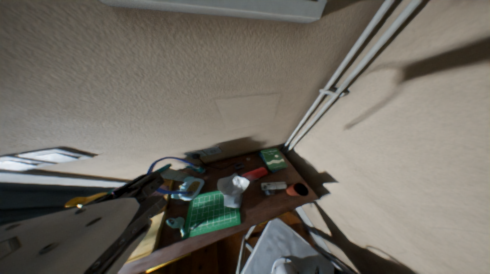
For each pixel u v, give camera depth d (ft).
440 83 0.571
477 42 0.467
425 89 0.618
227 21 0.527
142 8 0.426
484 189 0.552
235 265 2.301
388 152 0.856
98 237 0.178
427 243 0.813
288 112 1.384
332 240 1.979
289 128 1.817
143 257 1.077
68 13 0.393
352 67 0.898
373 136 0.914
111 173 1.420
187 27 0.506
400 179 0.840
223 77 0.757
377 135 0.887
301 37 0.681
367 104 0.883
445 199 0.674
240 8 0.451
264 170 1.781
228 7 0.439
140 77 0.619
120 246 0.210
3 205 1.978
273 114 1.325
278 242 1.462
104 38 0.464
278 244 1.446
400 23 0.571
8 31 0.390
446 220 0.696
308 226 2.695
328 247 2.192
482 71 0.475
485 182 0.544
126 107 0.742
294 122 1.678
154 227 1.258
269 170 1.809
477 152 0.539
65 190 2.720
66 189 2.740
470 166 0.567
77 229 0.180
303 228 2.798
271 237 1.503
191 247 1.133
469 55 0.488
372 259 1.309
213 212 1.381
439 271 0.800
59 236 0.170
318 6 0.517
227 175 1.828
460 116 0.550
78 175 1.250
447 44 0.525
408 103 0.689
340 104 1.083
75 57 0.486
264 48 0.674
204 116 1.023
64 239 0.165
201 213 1.372
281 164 1.880
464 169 0.585
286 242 1.462
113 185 1.690
